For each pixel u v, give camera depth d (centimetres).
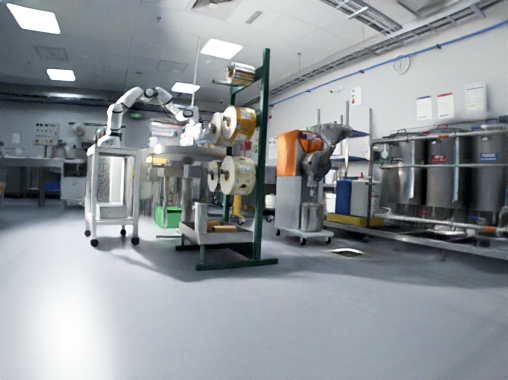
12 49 390.2
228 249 235.8
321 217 271.3
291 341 92.3
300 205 288.6
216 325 102.2
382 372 70.7
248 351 85.0
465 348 77.5
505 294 121.8
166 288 136.6
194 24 372.8
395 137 284.0
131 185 384.7
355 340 91.7
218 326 101.5
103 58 470.6
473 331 88.1
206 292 136.2
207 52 470.5
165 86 655.4
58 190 592.1
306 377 71.0
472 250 178.8
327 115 467.6
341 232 356.3
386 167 277.5
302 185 288.4
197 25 376.0
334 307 122.7
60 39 376.7
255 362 78.7
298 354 83.7
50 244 192.6
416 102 316.8
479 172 203.4
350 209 324.7
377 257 221.4
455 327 93.2
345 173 333.1
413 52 306.5
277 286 150.7
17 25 324.2
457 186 222.2
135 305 112.0
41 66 470.9
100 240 229.0
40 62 452.1
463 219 263.1
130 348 78.7
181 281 149.3
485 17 225.6
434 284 148.1
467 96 255.1
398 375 68.2
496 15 221.2
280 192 306.2
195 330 96.7
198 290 138.1
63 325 83.8
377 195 308.4
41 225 264.4
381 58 361.6
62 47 404.7
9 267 128.7
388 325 101.7
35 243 188.4
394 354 79.9
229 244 221.9
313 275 172.4
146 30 382.3
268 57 185.6
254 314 114.2
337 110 446.1
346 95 427.3
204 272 168.8
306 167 270.5
